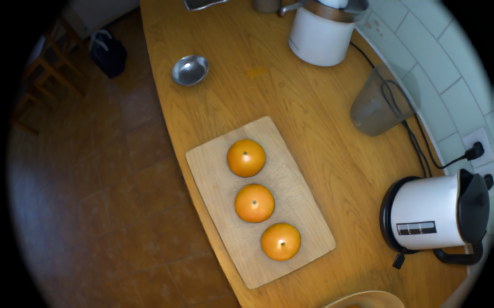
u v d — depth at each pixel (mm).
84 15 1301
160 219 1312
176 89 500
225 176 430
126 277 1220
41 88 1225
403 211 356
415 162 453
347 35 400
